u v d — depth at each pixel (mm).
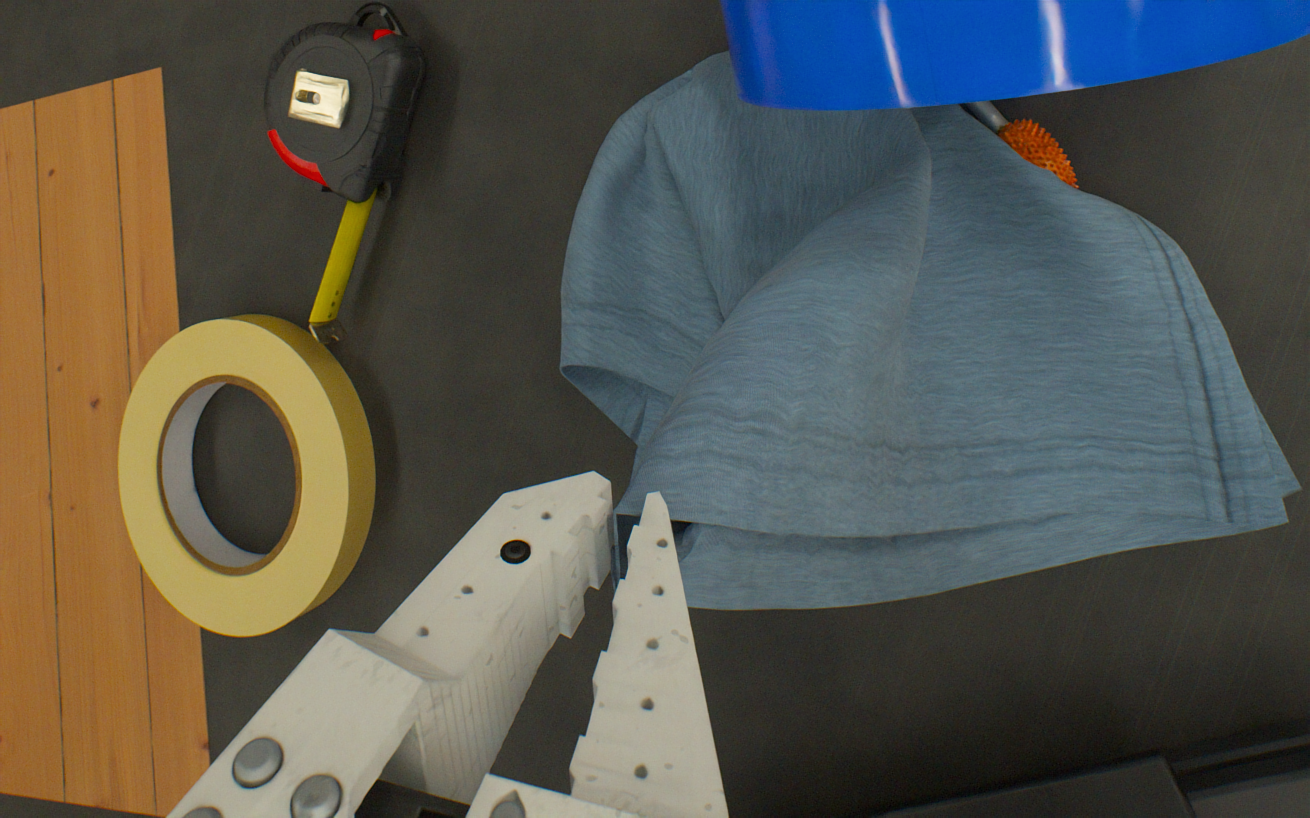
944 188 360
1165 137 343
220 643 486
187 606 472
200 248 520
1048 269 337
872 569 285
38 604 539
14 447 560
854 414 267
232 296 508
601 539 191
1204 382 319
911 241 297
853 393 264
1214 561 323
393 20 467
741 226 372
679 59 421
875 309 275
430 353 455
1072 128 355
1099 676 333
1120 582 333
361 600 456
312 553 447
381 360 466
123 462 499
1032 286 341
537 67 449
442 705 151
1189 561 326
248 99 518
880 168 338
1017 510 331
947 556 312
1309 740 299
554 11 448
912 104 244
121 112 554
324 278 457
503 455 434
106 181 553
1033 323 341
